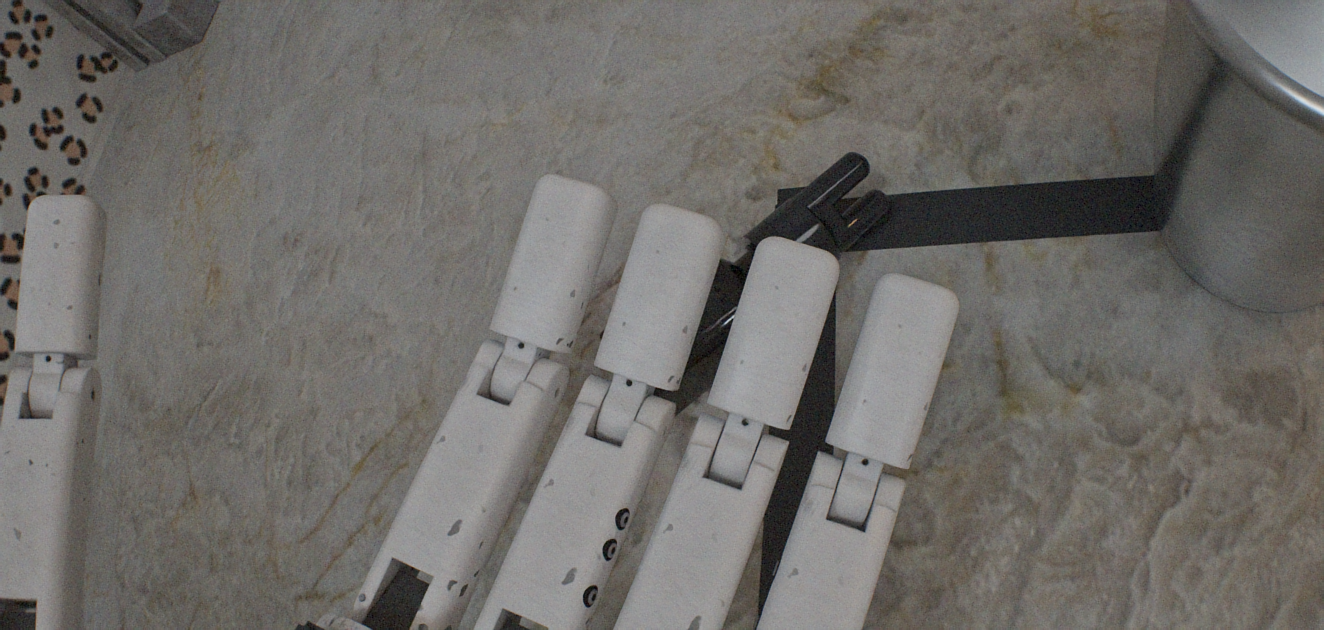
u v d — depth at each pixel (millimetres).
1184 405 196
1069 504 200
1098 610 186
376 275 327
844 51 283
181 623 298
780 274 125
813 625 111
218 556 303
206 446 330
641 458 126
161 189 428
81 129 468
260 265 361
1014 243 233
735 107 291
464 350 294
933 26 273
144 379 366
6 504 104
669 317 128
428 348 301
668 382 129
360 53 396
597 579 119
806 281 124
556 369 135
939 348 119
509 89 339
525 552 119
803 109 279
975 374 223
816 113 277
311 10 436
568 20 343
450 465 126
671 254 129
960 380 224
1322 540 169
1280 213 144
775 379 124
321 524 289
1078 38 249
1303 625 163
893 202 253
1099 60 244
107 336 395
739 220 272
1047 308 222
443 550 120
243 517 306
